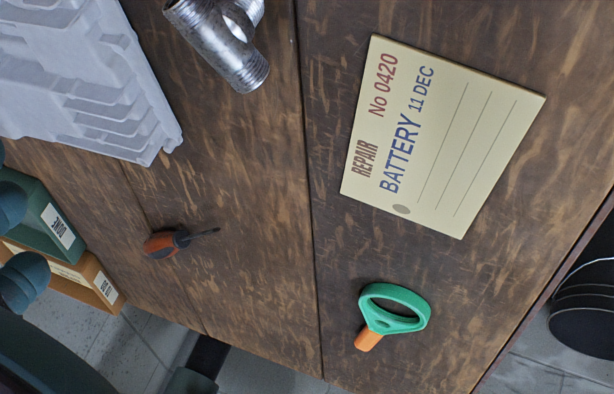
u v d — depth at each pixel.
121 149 0.441
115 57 0.377
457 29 0.278
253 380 1.810
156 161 0.506
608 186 0.323
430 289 0.506
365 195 0.420
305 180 0.443
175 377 1.305
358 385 0.825
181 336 1.845
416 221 0.423
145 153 0.428
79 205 0.665
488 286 0.464
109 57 0.375
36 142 0.569
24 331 0.064
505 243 0.407
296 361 0.845
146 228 0.642
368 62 0.314
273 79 0.360
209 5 0.284
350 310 0.611
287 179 0.449
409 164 0.372
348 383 0.836
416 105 0.327
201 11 0.281
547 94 0.288
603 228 1.643
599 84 0.271
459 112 0.318
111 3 0.340
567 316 1.760
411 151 0.361
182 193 0.538
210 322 0.849
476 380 0.641
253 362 1.836
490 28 0.270
